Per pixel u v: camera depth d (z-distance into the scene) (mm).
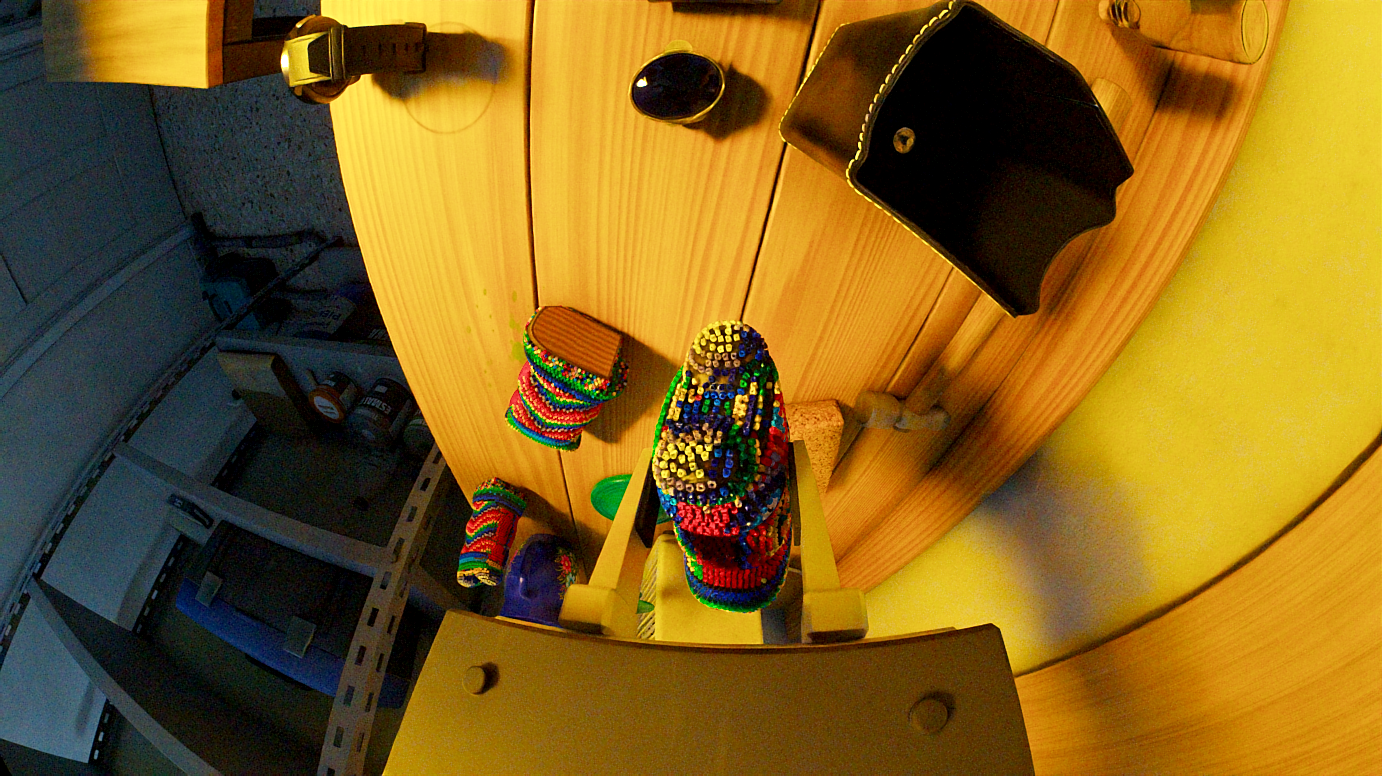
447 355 271
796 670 54
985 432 322
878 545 472
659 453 100
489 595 655
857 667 53
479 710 52
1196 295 140
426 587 430
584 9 133
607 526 457
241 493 611
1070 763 139
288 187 832
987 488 309
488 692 55
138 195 485
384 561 372
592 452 354
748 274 238
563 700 54
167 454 559
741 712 50
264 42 122
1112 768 107
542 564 423
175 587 363
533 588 397
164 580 343
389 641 322
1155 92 124
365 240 200
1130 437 191
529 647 63
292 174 808
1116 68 124
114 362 485
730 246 225
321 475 741
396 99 147
